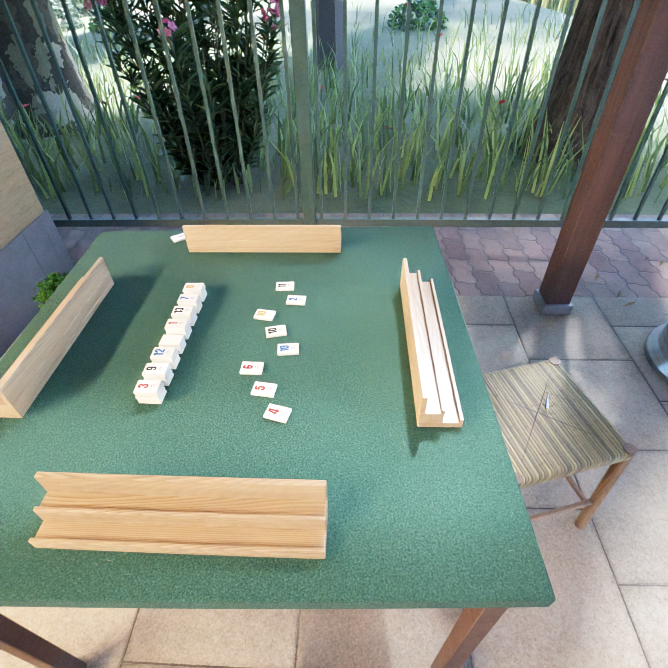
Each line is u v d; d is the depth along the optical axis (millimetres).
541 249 2269
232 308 928
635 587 1090
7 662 996
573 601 1071
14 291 1813
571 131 3025
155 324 894
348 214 2590
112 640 1028
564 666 974
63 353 825
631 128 1374
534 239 2344
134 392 721
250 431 696
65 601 521
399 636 1025
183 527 571
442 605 521
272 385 758
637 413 1487
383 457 657
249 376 783
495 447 665
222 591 524
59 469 650
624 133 1385
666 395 1542
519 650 999
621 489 1285
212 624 1050
